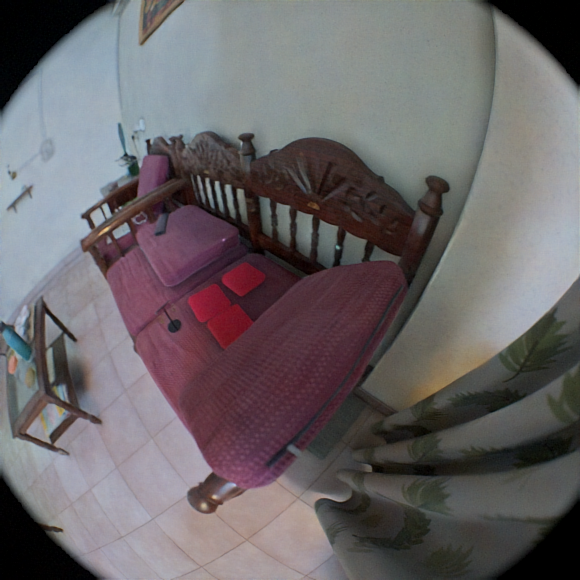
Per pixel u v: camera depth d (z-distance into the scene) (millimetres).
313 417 239
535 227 186
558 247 163
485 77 140
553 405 78
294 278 743
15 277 920
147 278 738
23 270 1012
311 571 358
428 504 147
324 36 252
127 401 823
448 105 237
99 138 1195
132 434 717
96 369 903
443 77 199
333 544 214
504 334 312
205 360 542
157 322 617
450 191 350
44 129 555
